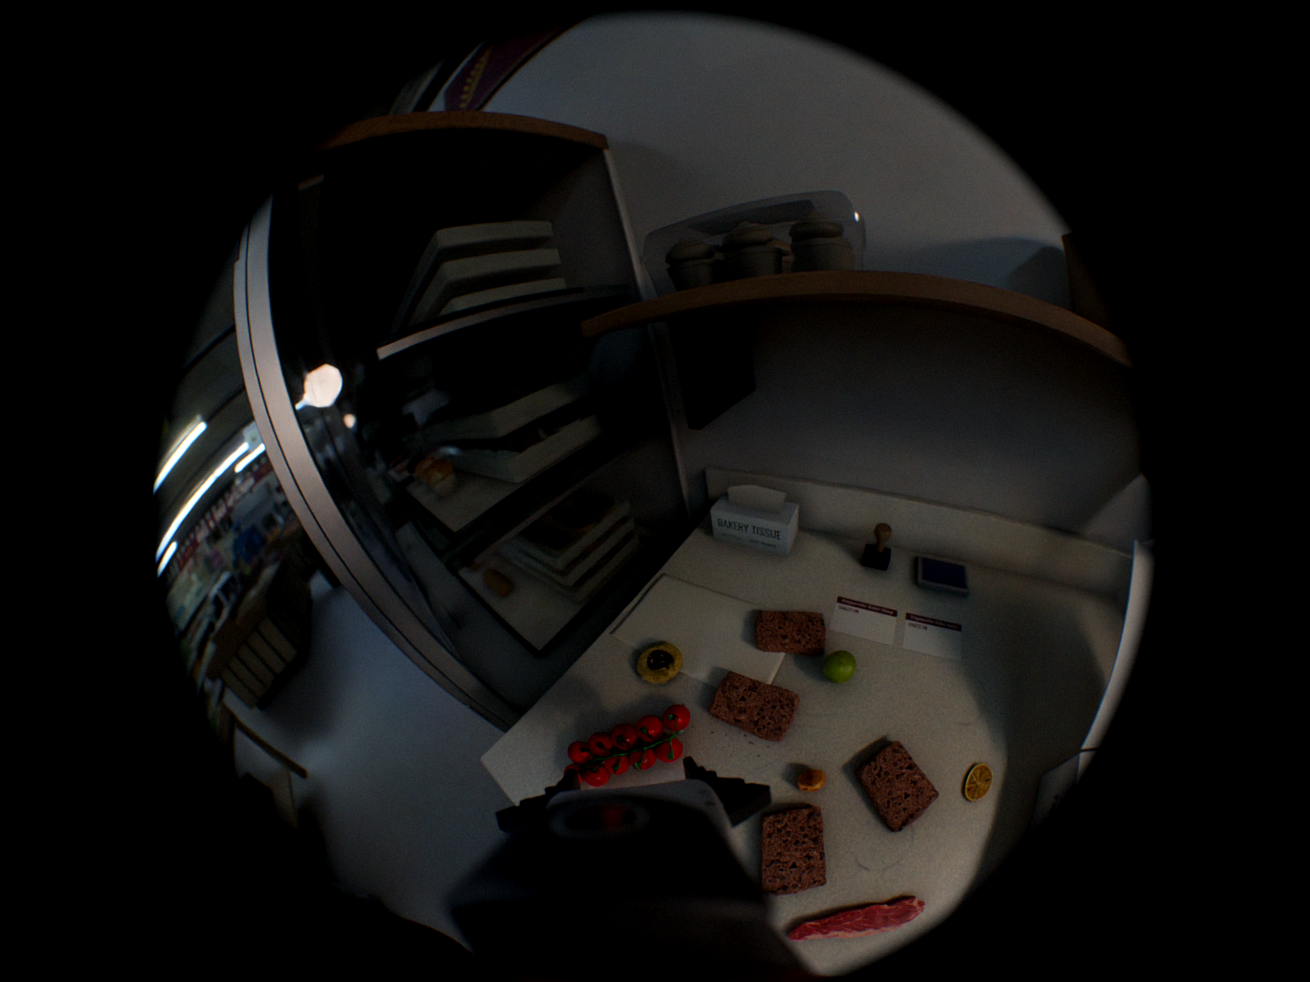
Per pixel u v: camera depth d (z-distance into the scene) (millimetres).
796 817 186
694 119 228
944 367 287
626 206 401
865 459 445
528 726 342
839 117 129
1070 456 172
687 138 261
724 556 558
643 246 443
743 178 281
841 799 192
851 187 211
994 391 246
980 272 170
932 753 184
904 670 286
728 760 271
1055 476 207
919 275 127
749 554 547
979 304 106
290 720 890
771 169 251
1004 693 180
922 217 179
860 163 175
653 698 360
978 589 321
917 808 135
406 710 1194
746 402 526
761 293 210
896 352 325
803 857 145
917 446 374
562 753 306
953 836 85
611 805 56
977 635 267
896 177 159
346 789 639
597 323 321
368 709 1165
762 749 272
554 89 214
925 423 349
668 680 378
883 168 161
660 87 186
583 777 266
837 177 211
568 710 360
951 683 239
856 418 420
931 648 291
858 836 148
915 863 85
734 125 214
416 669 1459
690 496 739
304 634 1739
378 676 1403
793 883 123
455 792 820
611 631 468
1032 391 195
